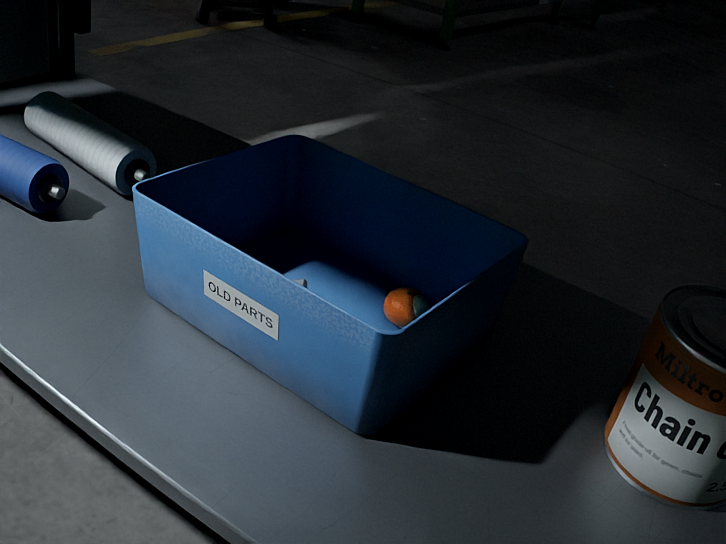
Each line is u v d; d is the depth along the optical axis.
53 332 0.700
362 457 0.634
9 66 1.304
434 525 0.582
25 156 0.857
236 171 0.833
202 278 0.693
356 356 0.604
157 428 0.620
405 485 0.615
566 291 0.935
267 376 0.703
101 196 0.947
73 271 0.793
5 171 0.853
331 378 0.638
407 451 0.649
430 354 0.666
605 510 0.624
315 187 0.905
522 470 0.651
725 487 0.625
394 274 0.877
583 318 0.886
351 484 0.606
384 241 0.869
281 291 0.627
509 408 0.722
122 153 0.915
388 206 0.849
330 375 0.637
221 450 0.612
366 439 0.654
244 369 0.706
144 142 1.113
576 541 0.589
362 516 0.579
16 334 0.687
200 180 0.790
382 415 0.643
